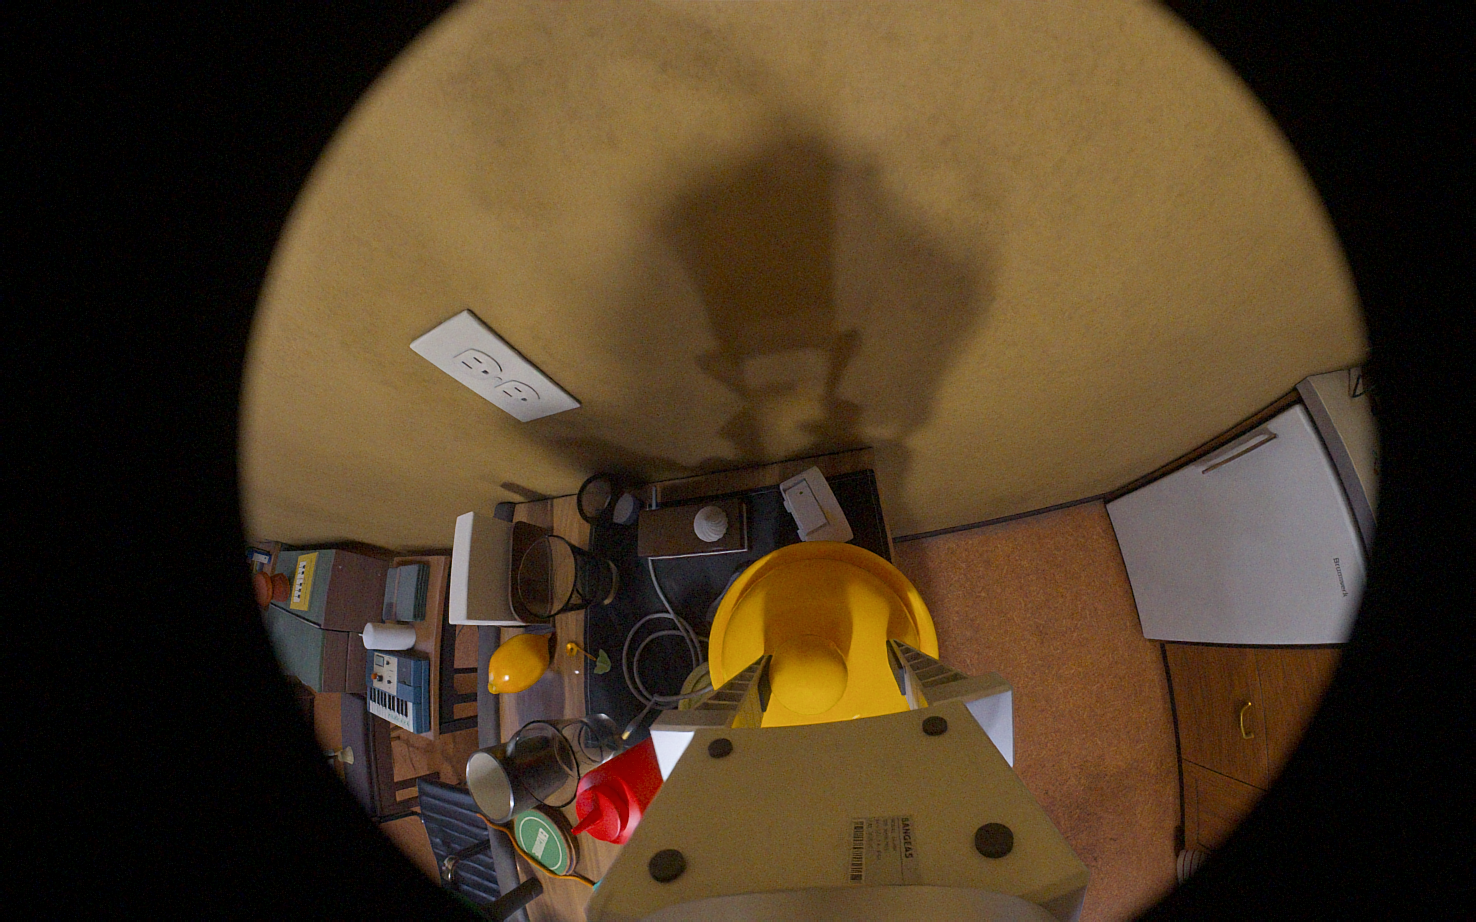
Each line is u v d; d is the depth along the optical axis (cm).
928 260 17.4
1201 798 49.8
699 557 37.0
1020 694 93.7
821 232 15.4
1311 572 34.3
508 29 5.1
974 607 108.6
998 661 99.7
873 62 8.6
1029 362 27.3
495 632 35.2
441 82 5.5
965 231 15.6
